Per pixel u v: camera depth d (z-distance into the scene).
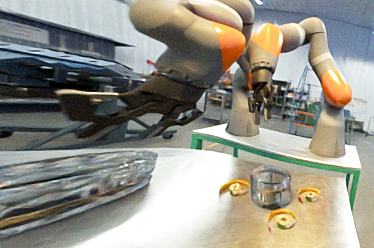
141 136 0.305
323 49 0.819
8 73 1.360
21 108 2.427
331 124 0.864
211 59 0.312
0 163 0.382
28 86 1.414
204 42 0.290
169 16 0.258
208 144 2.011
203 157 0.456
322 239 0.300
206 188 0.334
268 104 0.426
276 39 0.482
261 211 0.323
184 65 0.288
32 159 0.397
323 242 0.291
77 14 2.751
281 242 0.257
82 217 0.270
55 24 2.550
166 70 0.281
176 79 0.296
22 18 2.487
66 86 1.538
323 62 0.822
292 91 5.914
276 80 5.691
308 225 0.335
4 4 2.437
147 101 0.287
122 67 1.661
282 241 0.261
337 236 0.323
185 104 0.326
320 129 0.869
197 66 0.300
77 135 0.266
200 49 0.291
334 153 0.857
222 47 0.319
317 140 0.860
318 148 0.842
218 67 0.335
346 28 6.156
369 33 6.422
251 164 0.536
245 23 0.568
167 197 0.301
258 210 0.322
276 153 0.719
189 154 0.455
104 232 0.248
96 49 2.875
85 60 1.581
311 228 0.327
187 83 0.306
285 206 0.379
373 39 6.484
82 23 2.780
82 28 2.782
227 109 4.757
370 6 4.640
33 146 1.366
